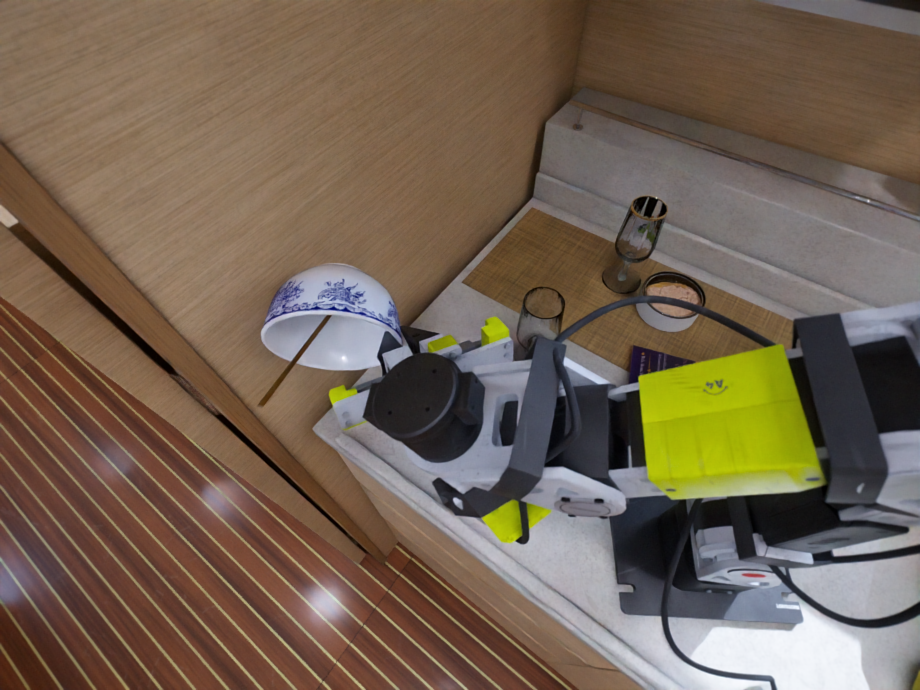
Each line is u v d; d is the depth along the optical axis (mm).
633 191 730
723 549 375
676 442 252
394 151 506
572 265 752
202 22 295
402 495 556
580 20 710
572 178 782
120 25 262
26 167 259
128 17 263
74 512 1429
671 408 263
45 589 1311
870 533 283
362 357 495
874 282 610
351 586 1293
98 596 1298
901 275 585
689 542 457
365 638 1223
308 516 893
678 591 483
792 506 318
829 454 200
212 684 1178
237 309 433
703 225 699
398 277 640
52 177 271
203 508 1424
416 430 257
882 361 214
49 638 1245
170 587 1305
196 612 1269
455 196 660
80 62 256
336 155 441
